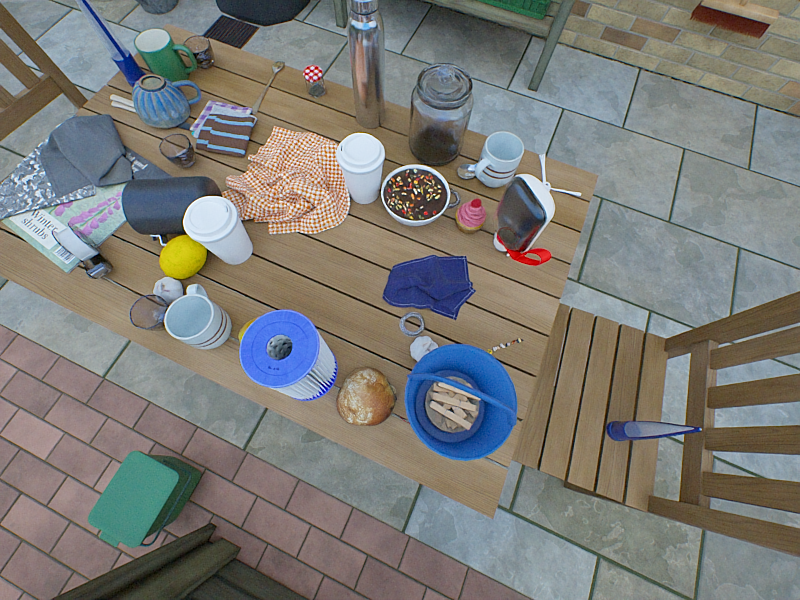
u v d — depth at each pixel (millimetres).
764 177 1778
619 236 1647
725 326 827
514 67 2015
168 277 718
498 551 1214
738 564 1212
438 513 1250
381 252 782
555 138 1842
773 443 651
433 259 767
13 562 1180
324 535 1221
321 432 653
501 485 628
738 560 1216
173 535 1217
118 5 2141
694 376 879
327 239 791
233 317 725
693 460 799
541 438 920
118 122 907
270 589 1097
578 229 810
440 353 600
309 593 1165
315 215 767
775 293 1562
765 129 1888
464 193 839
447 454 538
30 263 759
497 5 1723
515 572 1194
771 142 1858
